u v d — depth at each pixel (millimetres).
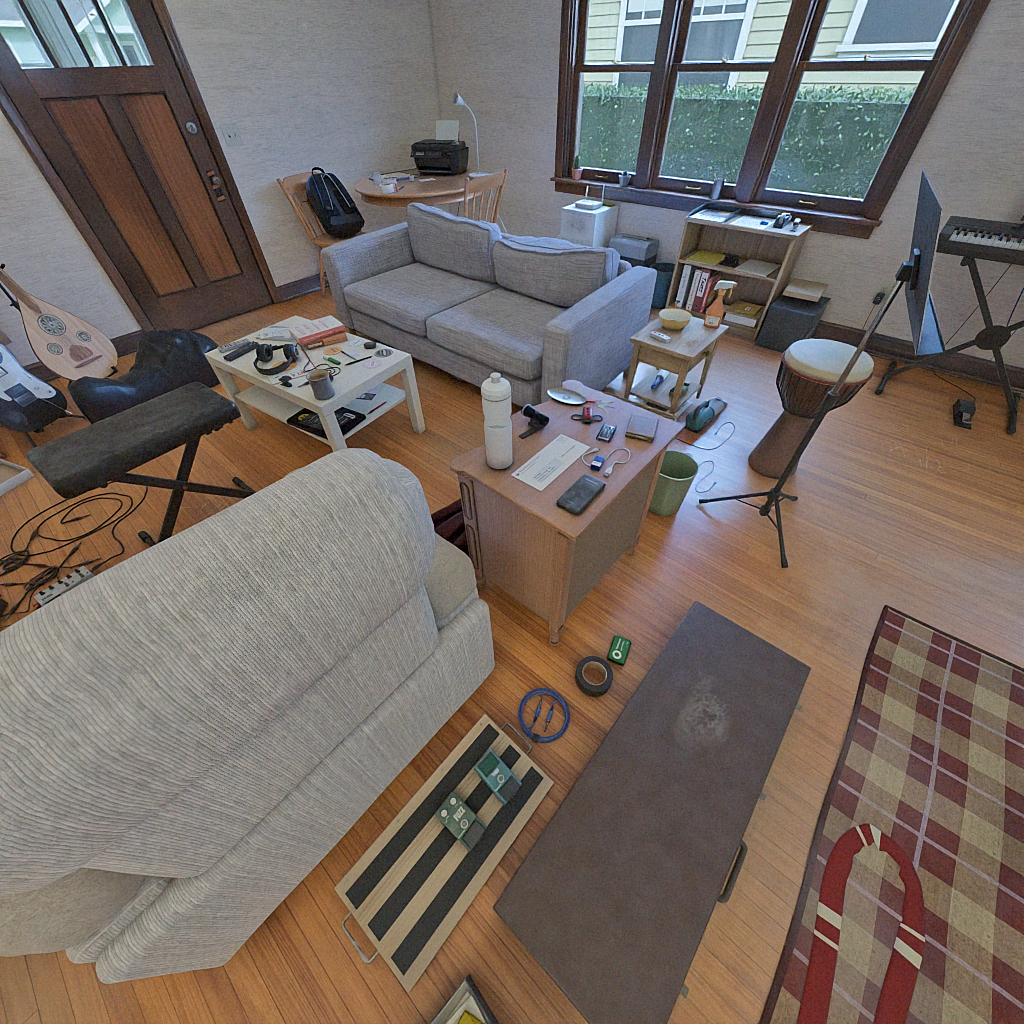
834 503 1990
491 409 1072
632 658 1501
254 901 922
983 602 1623
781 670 1336
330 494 641
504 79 3534
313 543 622
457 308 2541
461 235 2691
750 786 1128
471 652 1194
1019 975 970
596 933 946
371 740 986
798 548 1816
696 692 1296
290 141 3323
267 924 1057
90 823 501
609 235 3573
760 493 1821
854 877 1090
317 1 3066
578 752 1303
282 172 3375
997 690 1397
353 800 1063
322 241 3491
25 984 996
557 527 1070
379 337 2909
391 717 1003
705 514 1959
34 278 2679
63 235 2686
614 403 1437
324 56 3238
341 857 1143
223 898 827
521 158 3810
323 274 3738
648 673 1339
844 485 2070
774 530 1886
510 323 2389
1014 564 1738
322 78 3290
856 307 2887
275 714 665
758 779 1138
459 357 2472
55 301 2790
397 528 701
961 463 2161
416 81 3796
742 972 986
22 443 2437
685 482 1790
